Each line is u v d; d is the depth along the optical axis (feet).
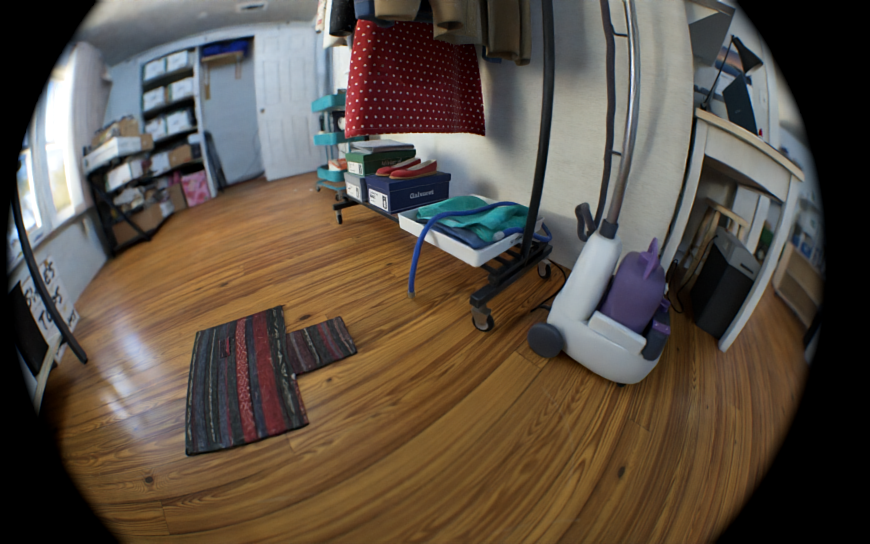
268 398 1.380
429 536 0.720
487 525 0.749
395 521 0.801
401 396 1.543
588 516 0.623
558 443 1.125
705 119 0.923
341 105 4.554
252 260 3.151
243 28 4.963
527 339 1.957
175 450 0.792
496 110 2.961
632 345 1.178
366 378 1.666
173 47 3.407
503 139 3.077
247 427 1.152
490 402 1.474
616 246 1.360
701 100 1.195
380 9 1.151
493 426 1.313
